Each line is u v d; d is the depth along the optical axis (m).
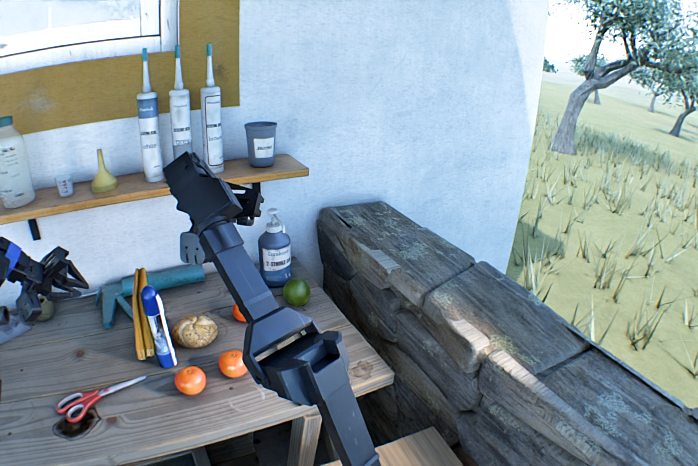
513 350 0.718
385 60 1.195
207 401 0.733
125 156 0.942
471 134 1.488
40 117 0.787
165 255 1.103
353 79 1.172
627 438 0.494
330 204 1.311
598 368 0.651
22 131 0.774
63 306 0.951
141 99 0.816
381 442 1.193
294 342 0.484
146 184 0.886
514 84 1.499
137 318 0.757
